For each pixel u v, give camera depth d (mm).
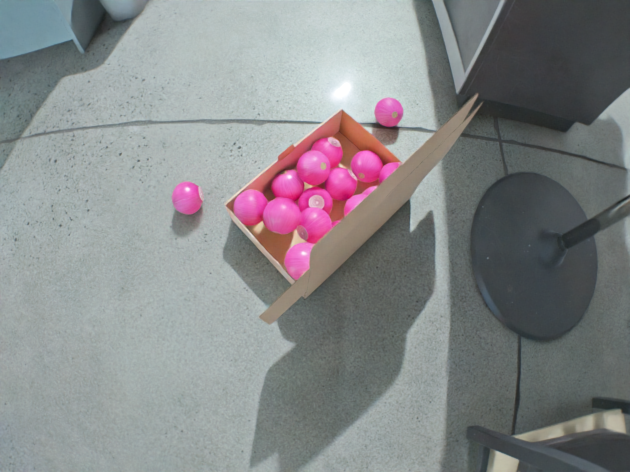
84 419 751
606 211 587
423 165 617
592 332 820
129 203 910
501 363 807
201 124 973
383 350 819
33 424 730
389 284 861
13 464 693
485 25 679
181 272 863
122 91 1011
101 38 1090
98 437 740
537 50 670
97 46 1078
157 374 796
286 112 984
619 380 774
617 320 826
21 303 827
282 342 823
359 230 625
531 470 561
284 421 774
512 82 807
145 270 863
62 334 811
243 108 987
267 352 816
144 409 770
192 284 856
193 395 785
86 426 745
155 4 1131
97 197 914
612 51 592
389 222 902
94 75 1036
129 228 891
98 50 1071
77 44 1021
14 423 725
